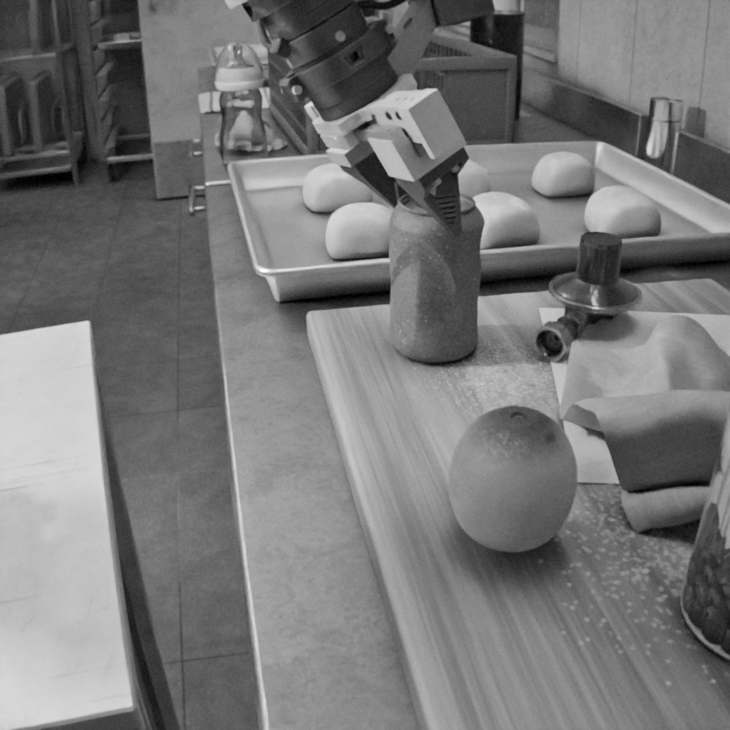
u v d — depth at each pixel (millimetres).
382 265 711
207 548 1685
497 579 378
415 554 396
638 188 1031
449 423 503
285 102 1337
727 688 310
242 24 3649
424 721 313
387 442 485
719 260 811
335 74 465
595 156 1135
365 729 330
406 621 356
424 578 381
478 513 362
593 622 350
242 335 672
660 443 397
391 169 480
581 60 1378
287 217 941
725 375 512
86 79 4581
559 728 300
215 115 1544
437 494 439
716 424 389
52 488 456
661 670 323
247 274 792
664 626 345
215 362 2430
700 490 388
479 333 614
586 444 476
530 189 1036
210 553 1670
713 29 985
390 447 480
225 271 801
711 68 1005
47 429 513
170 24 3582
